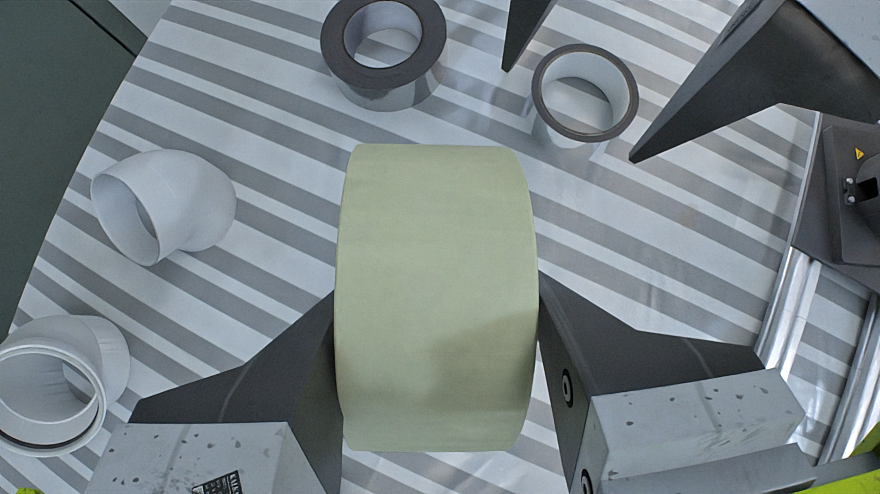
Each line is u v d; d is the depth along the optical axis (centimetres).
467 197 12.1
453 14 48.2
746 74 9.9
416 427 12.2
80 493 42.9
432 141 46.3
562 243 44.2
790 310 39.2
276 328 44.5
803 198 40.2
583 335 9.8
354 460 42.4
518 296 11.3
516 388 11.6
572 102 46.2
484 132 46.2
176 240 38.7
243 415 8.5
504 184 12.5
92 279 46.2
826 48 8.5
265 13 49.5
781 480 6.9
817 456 39.8
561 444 10.6
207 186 40.9
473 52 47.5
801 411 6.9
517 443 41.9
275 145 47.1
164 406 8.8
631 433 7.2
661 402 7.6
